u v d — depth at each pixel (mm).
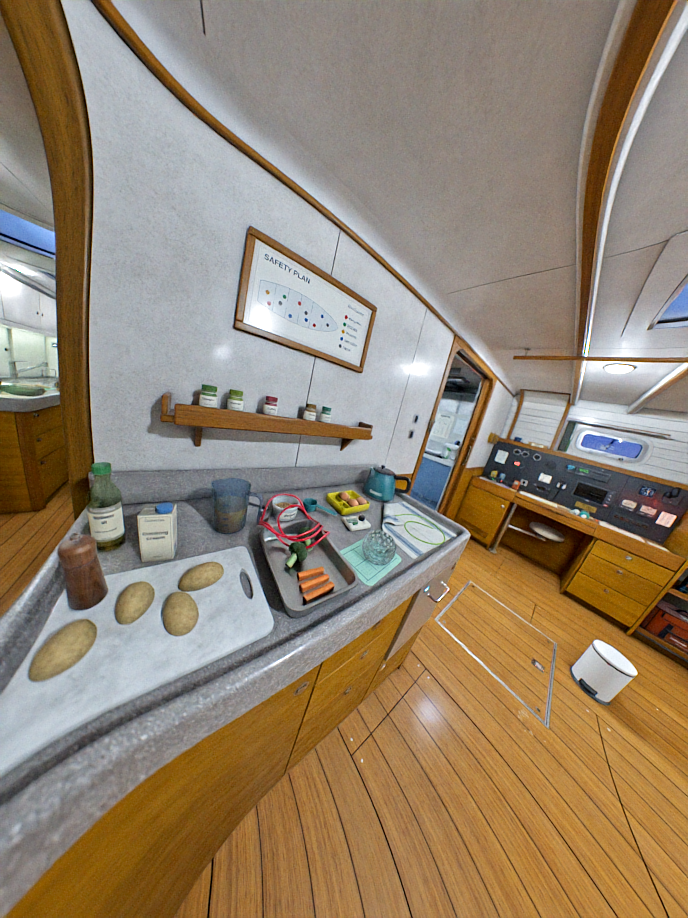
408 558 607
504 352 1487
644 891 563
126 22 312
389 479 959
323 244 653
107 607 293
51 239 1241
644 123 320
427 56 298
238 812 434
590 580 1576
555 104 315
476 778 646
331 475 1004
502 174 428
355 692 644
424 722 791
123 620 278
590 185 380
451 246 697
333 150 465
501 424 2593
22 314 1708
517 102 320
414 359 1122
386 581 503
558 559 2061
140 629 280
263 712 324
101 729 187
